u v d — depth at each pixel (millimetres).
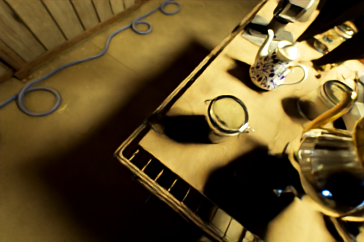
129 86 1298
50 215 858
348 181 220
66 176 948
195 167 353
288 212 349
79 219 873
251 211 336
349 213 231
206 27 1832
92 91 1217
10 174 901
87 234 853
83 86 1221
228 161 374
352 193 219
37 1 981
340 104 281
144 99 1273
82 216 881
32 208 856
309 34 216
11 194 864
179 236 926
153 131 371
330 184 233
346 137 245
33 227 824
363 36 217
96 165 1004
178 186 1028
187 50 1609
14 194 867
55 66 1249
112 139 1091
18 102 1048
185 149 367
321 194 242
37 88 1126
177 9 1876
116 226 891
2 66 1061
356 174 214
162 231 921
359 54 206
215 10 2020
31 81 1120
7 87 1108
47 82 1180
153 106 1261
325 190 237
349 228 360
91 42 1420
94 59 1347
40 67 1221
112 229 882
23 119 1039
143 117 1204
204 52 1644
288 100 498
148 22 1680
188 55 1581
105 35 1487
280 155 366
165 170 1055
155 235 907
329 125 485
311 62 610
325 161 241
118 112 1184
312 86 550
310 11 694
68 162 982
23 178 905
